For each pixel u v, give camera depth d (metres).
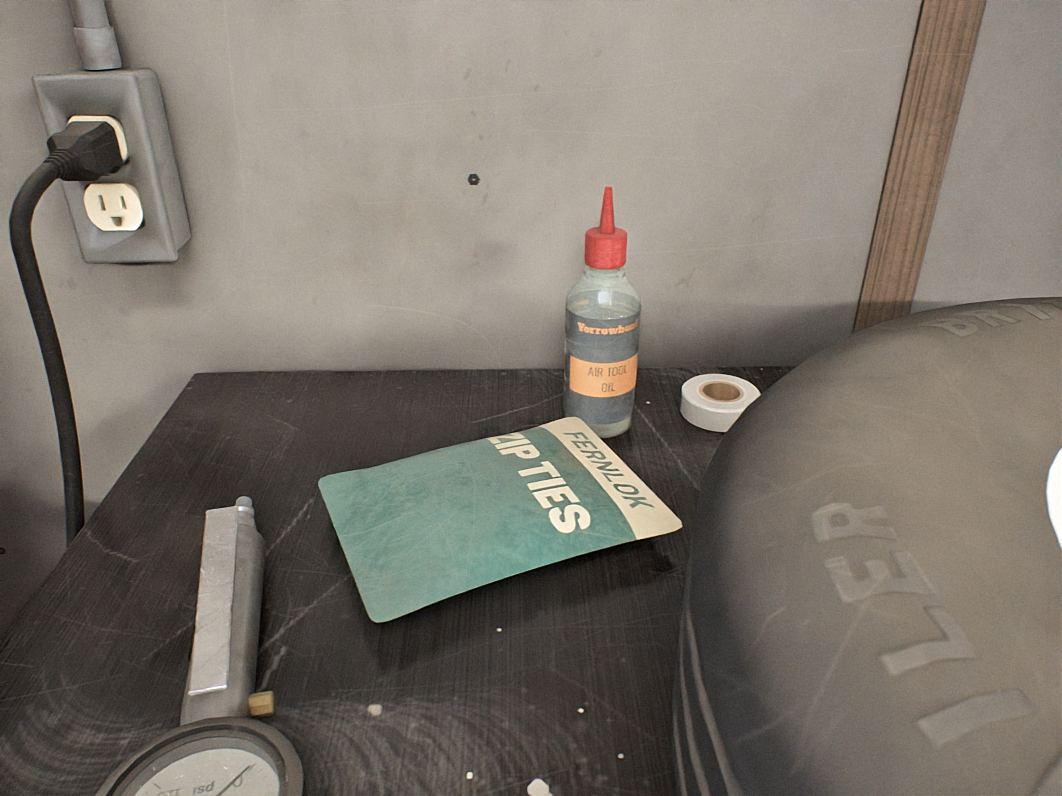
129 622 0.371
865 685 0.173
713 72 0.502
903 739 0.162
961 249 0.562
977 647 0.177
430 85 0.503
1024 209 0.548
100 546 0.417
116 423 0.618
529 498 0.404
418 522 0.392
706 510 0.251
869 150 0.527
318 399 0.549
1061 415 0.281
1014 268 0.569
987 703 0.163
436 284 0.567
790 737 0.174
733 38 0.493
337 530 0.403
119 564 0.405
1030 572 0.203
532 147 0.523
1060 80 0.508
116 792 0.269
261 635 0.364
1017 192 0.543
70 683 0.341
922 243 0.556
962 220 0.551
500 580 0.394
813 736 0.170
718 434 0.508
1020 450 0.260
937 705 0.165
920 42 0.493
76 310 0.572
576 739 0.316
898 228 0.550
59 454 0.631
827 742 0.167
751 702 0.187
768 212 0.546
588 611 0.376
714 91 0.508
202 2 0.478
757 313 0.583
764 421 0.273
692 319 0.584
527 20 0.486
